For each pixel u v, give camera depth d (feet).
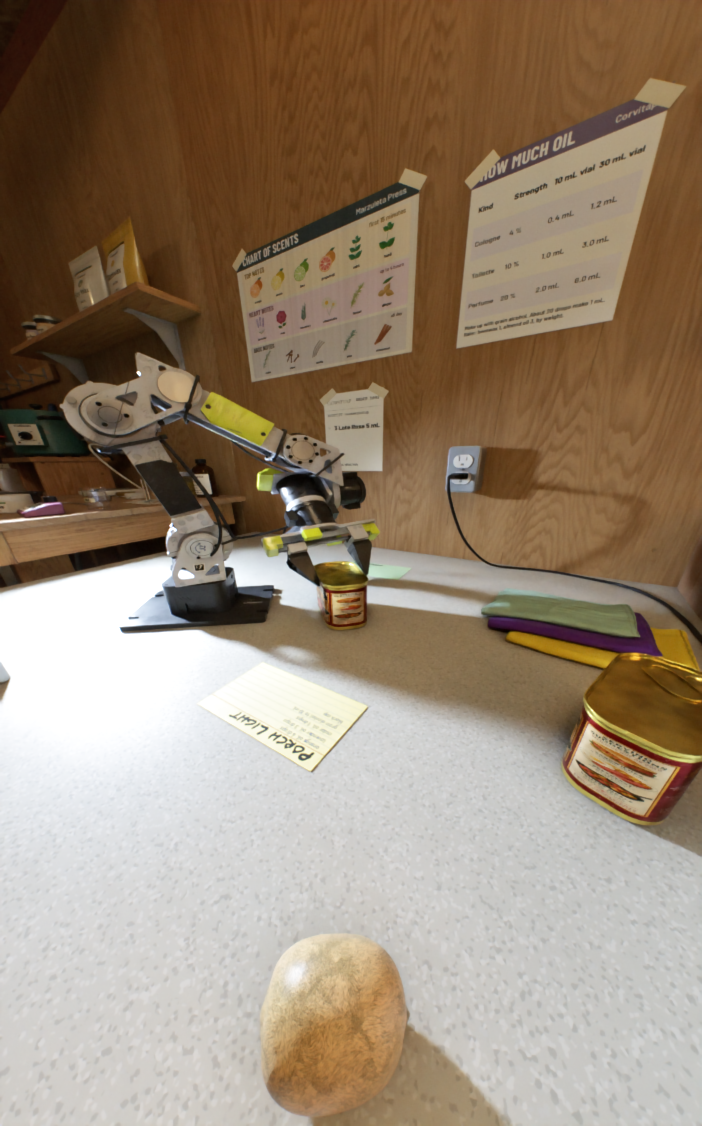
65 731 0.862
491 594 1.711
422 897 0.525
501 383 1.841
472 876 0.551
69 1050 0.392
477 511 2.176
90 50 2.331
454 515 1.881
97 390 1.066
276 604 1.622
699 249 1.330
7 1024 0.410
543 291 1.609
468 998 0.426
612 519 1.818
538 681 1.034
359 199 1.853
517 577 1.955
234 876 0.555
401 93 1.602
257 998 0.428
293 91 1.819
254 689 1.010
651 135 1.284
